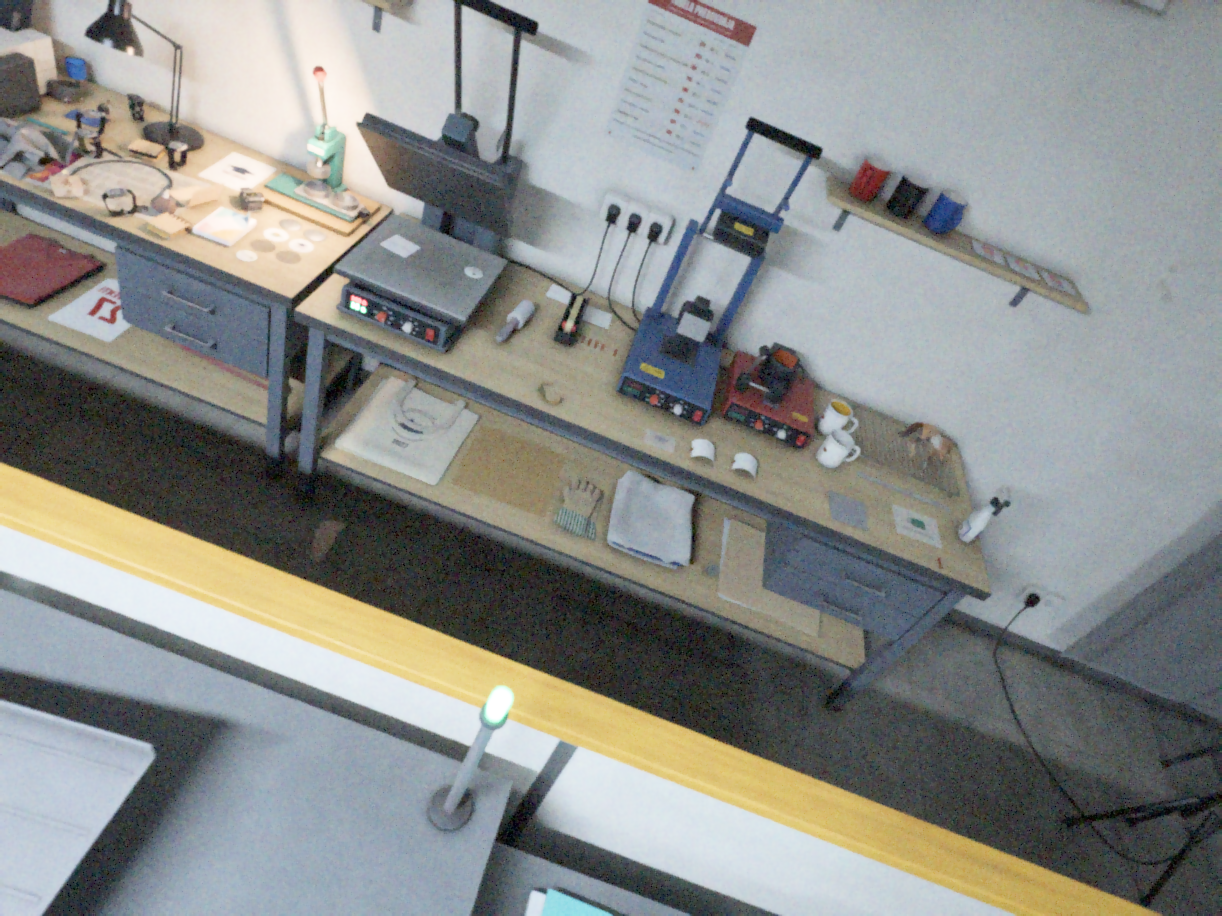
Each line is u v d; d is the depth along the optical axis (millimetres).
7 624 1060
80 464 2429
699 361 2374
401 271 2119
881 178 2115
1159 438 2530
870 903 1271
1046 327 2377
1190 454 2542
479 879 1026
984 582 2196
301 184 2449
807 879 1265
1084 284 2272
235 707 1079
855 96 2089
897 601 2307
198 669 1099
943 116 2074
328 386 2779
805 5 1982
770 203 2316
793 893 1307
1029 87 1992
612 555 2617
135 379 2740
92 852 912
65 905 870
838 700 2665
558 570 2752
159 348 2611
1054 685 3175
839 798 1199
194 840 953
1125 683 3255
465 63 2249
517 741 1183
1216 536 2718
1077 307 2149
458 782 1000
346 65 2326
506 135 2179
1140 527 2761
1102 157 2057
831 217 2304
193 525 2406
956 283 2350
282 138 2518
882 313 2460
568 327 2330
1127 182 2082
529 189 2449
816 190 2264
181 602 1134
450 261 2235
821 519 2157
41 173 2114
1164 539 2772
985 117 2055
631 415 2210
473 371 2118
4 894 774
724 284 2511
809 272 2425
